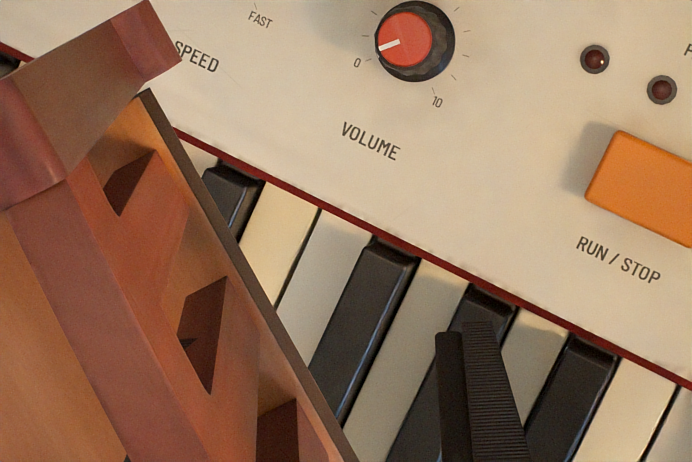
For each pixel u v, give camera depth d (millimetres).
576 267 365
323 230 394
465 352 115
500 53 365
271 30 376
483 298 382
